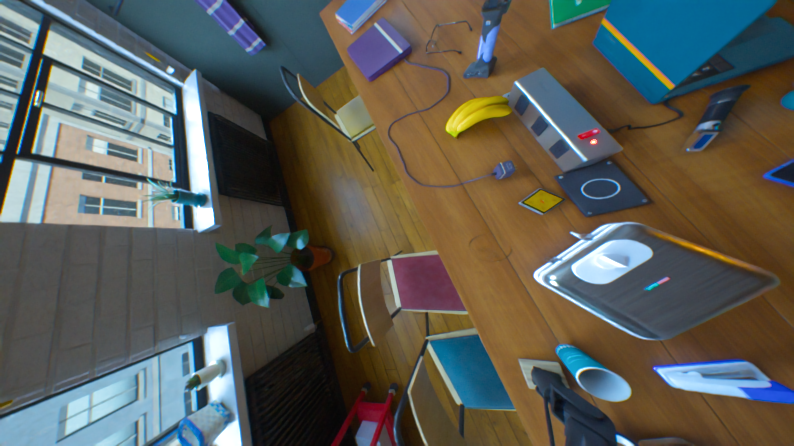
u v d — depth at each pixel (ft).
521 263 1.510
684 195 1.189
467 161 1.780
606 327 1.269
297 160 6.479
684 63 1.026
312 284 5.524
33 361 1.851
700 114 1.198
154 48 4.583
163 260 2.999
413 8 2.247
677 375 1.096
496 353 1.514
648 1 1.033
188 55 4.835
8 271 1.950
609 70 1.413
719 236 1.113
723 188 1.127
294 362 3.701
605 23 1.306
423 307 2.655
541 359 1.392
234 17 4.194
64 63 3.213
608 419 0.971
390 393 3.879
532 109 1.433
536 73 1.401
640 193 1.252
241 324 3.528
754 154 1.094
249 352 3.434
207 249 3.607
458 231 1.743
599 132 1.190
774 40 1.075
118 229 2.731
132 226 3.014
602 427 0.927
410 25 2.238
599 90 1.425
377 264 2.487
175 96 4.717
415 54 2.162
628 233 1.048
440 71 2.004
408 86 2.153
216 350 2.889
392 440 3.391
